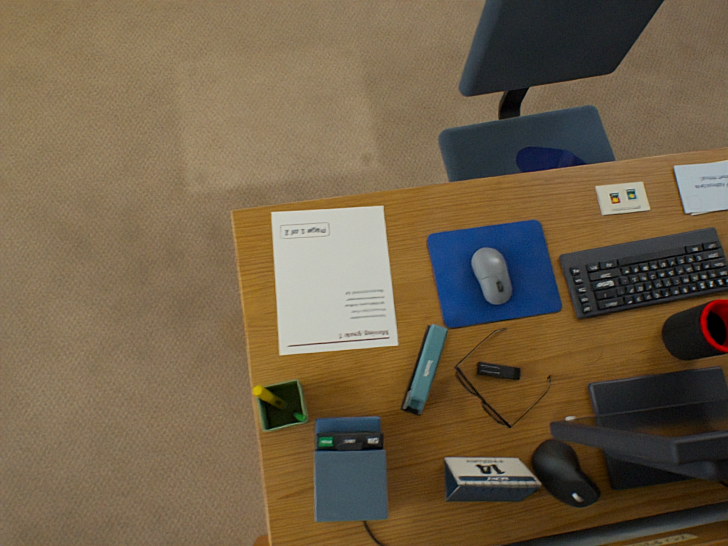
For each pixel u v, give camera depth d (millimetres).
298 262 1087
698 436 620
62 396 1705
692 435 627
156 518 1633
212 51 2042
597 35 1272
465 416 1032
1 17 2027
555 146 1538
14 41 2005
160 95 1984
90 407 1702
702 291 1109
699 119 2087
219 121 1971
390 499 987
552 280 1105
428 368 1001
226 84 2010
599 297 1089
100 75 1990
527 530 987
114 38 2032
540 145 1536
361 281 1085
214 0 2098
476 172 1504
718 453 615
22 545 1595
